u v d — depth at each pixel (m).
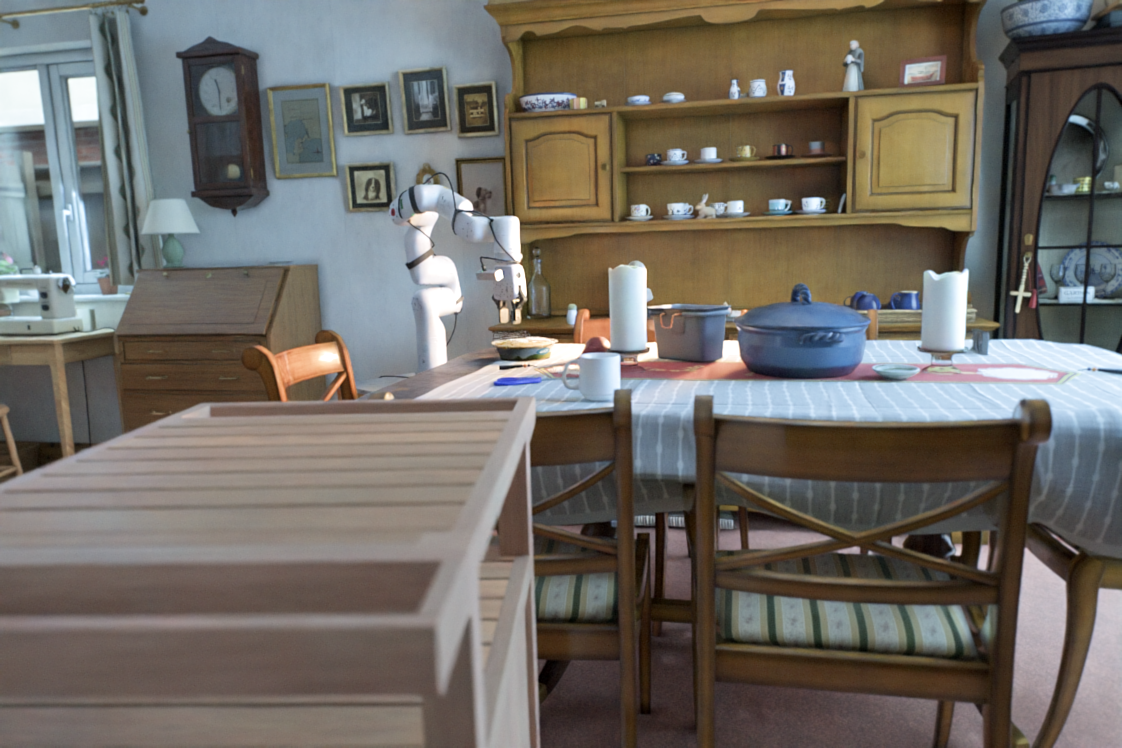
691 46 3.273
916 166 2.929
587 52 3.363
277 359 2.044
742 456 1.181
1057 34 2.683
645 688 1.856
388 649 0.471
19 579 0.582
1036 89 2.754
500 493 0.770
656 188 3.392
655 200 3.400
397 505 0.690
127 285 3.889
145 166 3.803
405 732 0.681
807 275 3.320
